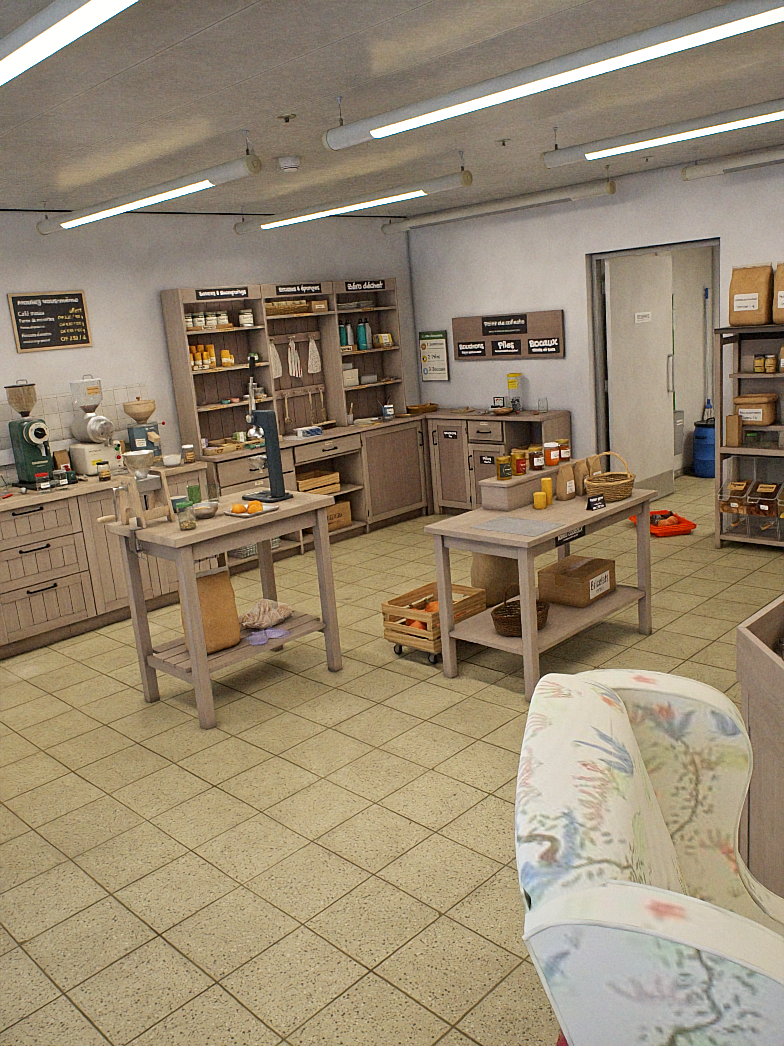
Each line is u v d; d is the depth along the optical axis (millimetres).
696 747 1439
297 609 5485
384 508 7313
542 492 4279
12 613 5009
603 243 6428
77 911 2768
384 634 4579
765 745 2239
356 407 7475
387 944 2504
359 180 5393
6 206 5203
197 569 5852
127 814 3304
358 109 3538
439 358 7749
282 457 6497
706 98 3907
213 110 3348
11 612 5004
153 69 2763
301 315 6685
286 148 4203
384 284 7258
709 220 5848
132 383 6037
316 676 4429
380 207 6850
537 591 4680
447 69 3061
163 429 6241
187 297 5984
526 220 6846
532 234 6836
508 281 7091
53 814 3349
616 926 896
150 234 6017
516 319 7067
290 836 3071
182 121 3480
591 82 3429
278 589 5931
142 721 4088
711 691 1474
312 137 4002
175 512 4225
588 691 1321
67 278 5643
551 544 3903
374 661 4555
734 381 5913
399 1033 2191
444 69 3058
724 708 1436
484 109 3738
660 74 3398
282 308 6579
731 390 5997
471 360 7541
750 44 3081
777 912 1505
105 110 3209
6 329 5409
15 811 3395
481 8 2463
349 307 7080
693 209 5907
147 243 6008
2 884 2941
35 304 5503
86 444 5578
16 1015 2360
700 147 5272
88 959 2549
